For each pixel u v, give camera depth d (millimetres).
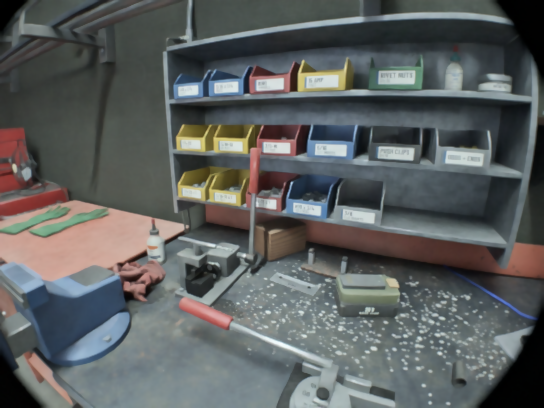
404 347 448
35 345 364
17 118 1627
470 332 464
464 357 408
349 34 598
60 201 1373
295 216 686
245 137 872
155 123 1062
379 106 699
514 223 475
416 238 728
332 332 495
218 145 728
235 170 898
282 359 436
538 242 592
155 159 1108
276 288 637
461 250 681
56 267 705
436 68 617
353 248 816
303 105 788
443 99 539
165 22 930
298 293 617
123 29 1026
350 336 483
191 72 848
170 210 1141
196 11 867
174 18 910
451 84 529
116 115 1154
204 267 608
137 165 1166
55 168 1505
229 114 902
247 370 414
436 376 380
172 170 834
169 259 772
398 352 438
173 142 815
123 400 349
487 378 352
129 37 1021
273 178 863
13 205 1184
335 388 340
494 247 551
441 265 724
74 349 404
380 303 521
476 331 464
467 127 618
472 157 481
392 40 621
